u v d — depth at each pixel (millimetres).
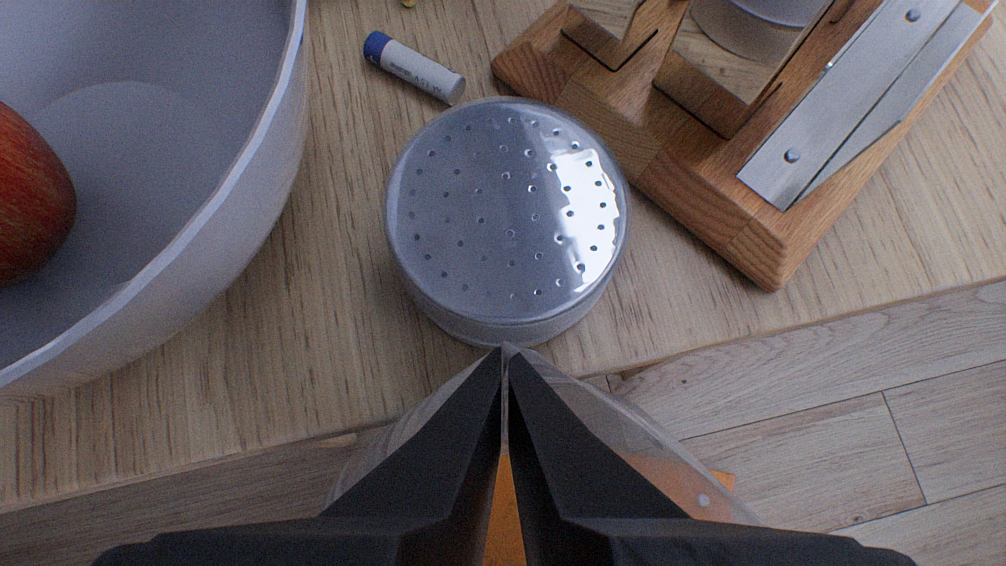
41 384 143
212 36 249
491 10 287
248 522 910
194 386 232
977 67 283
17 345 208
